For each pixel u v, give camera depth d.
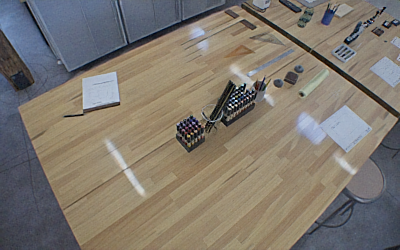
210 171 1.189
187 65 1.594
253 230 1.040
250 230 1.040
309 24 1.929
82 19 2.438
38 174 2.129
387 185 2.181
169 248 0.989
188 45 1.702
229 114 1.250
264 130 1.332
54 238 1.835
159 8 3.008
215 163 1.214
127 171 1.172
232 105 1.256
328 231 1.944
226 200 1.112
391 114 1.434
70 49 2.580
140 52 1.652
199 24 1.856
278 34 1.826
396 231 1.938
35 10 2.197
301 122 1.371
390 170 2.271
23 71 2.563
